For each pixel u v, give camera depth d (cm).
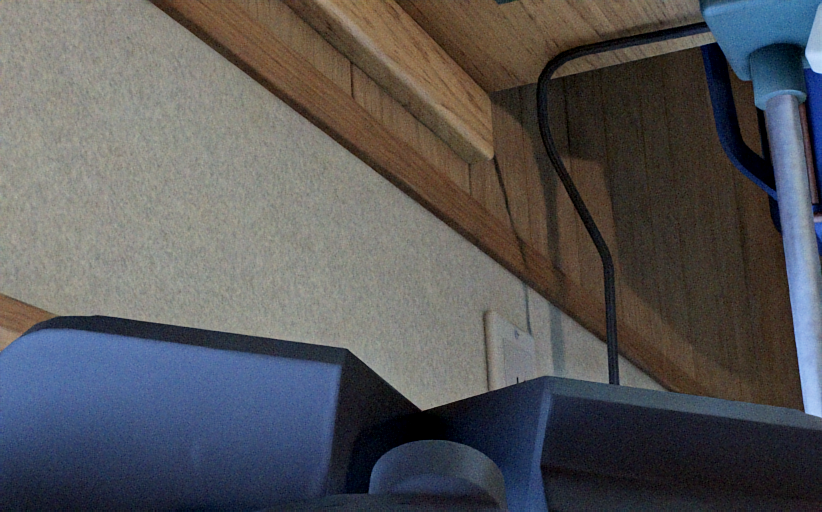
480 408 15.1
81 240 50.7
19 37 49.4
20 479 12.3
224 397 12.1
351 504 9.7
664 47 83.3
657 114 138.7
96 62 53.4
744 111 187.1
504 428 13.9
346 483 13.7
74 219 50.5
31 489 12.3
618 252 116.5
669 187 138.1
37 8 50.6
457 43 81.7
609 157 119.0
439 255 81.6
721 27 75.8
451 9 77.9
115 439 12.2
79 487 12.3
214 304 58.2
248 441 12.2
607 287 85.0
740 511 11.7
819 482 12.1
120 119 54.2
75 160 51.2
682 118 149.4
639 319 119.1
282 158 65.9
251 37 63.6
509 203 93.4
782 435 12.1
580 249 106.6
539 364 94.6
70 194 50.6
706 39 82.6
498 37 81.2
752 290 170.3
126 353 12.1
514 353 88.1
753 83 78.5
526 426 13.1
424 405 76.1
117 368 12.1
